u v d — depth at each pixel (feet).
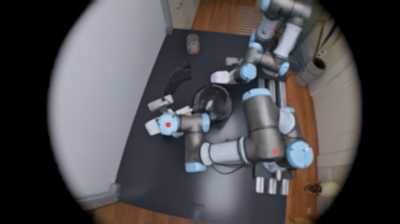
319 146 4.680
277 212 1.835
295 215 3.641
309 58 5.832
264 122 1.010
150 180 2.013
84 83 1.293
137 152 2.167
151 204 1.886
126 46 1.871
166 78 2.693
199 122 1.437
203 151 1.255
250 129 1.083
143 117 2.391
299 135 1.512
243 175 2.045
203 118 1.462
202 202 1.907
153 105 1.691
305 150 1.410
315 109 5.217
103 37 1.423
